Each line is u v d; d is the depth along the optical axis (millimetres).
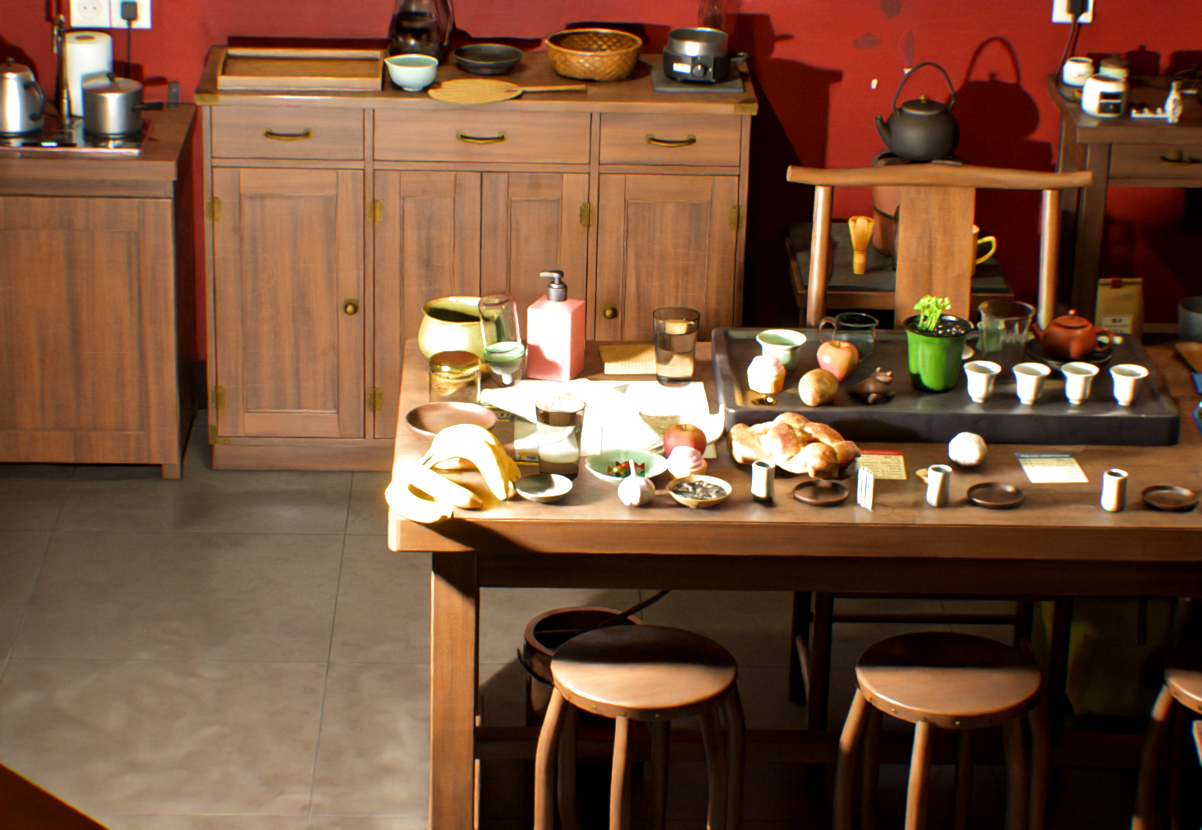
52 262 6480
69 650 5885
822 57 6800
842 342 5169
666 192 6500
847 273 6516
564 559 4795
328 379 6642
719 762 4820
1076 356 5209
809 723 5386
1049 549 4743
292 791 5387
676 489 4780
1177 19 6789
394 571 6259
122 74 6776
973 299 6451
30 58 6758
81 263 6482
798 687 5741
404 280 6564
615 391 5195
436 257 6547
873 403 5075
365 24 6748
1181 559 4754
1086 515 4771
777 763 5529
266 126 6427
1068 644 5342
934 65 6531
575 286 6571
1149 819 5000
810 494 4811
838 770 4918
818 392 5025
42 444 6619
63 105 6591
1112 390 5167
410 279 6564
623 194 6500
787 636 6021
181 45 6756
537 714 5397
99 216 6438
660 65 6661
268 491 6629
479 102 6370
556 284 5223
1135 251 6981
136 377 6577
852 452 4867
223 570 6243
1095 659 5685
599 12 6751
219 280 6547
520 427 5052
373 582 6207
